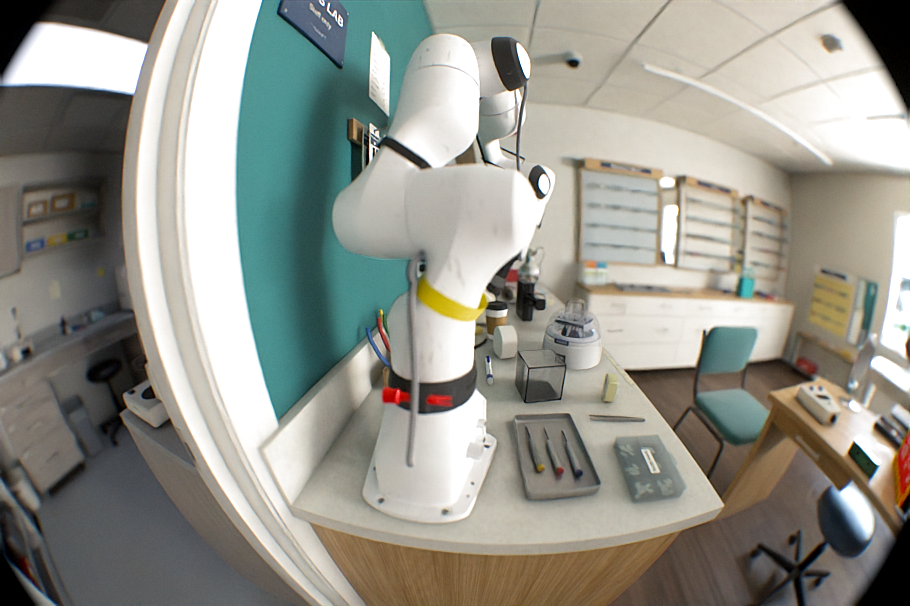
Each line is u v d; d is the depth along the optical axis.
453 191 0.262
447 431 0.319
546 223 2.326
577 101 1.874
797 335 1.621
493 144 0.668
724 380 1.904
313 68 0.306
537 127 2.086
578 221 2.276
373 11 0.432
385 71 0.574
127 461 0.973
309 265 0.388
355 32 0.389
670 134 1.855
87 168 0.873
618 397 0.501
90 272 1.146
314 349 0.406
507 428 0.448
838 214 0.875
